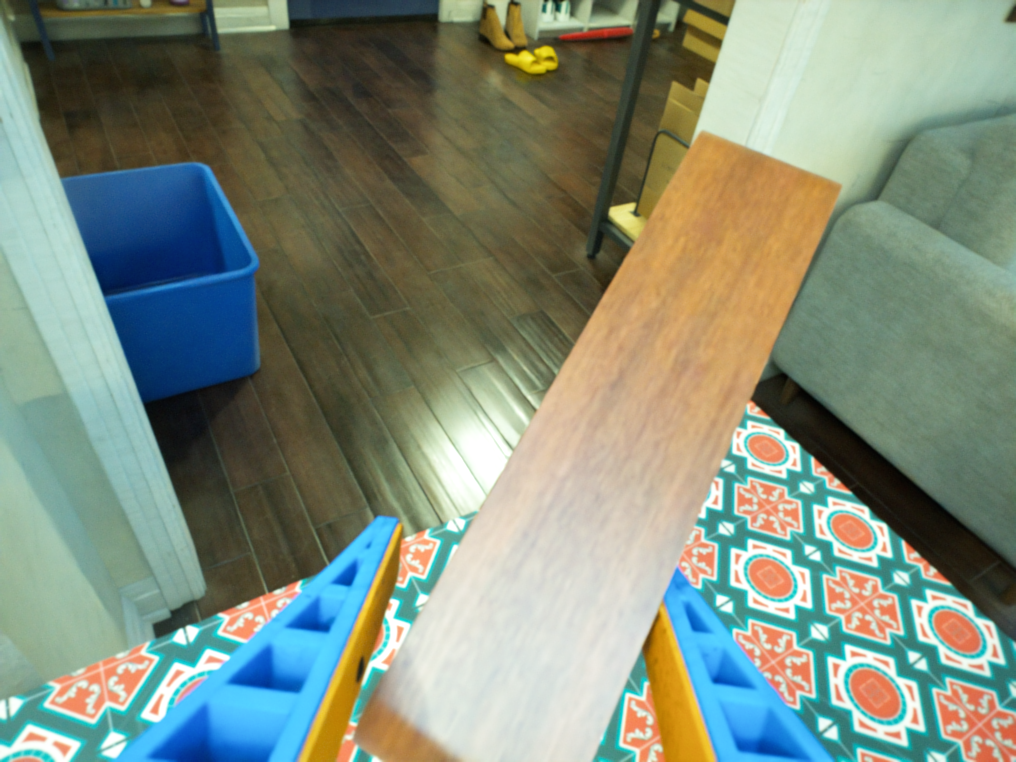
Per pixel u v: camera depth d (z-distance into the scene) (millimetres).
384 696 105
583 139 3073
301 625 99
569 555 114
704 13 1659
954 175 1428
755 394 1930
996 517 1398
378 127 2919
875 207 1503
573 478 120
